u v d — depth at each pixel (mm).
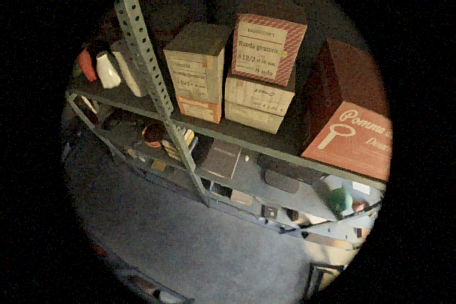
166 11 597
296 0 530
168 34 604
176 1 679
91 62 608
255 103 426
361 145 345
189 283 1525
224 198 1380
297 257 1656
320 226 982
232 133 505
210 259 1664
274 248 1720
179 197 2037
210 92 422
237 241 1768
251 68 363
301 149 470
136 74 514
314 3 511
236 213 1793
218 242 1762
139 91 568
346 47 405
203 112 500
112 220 1840
